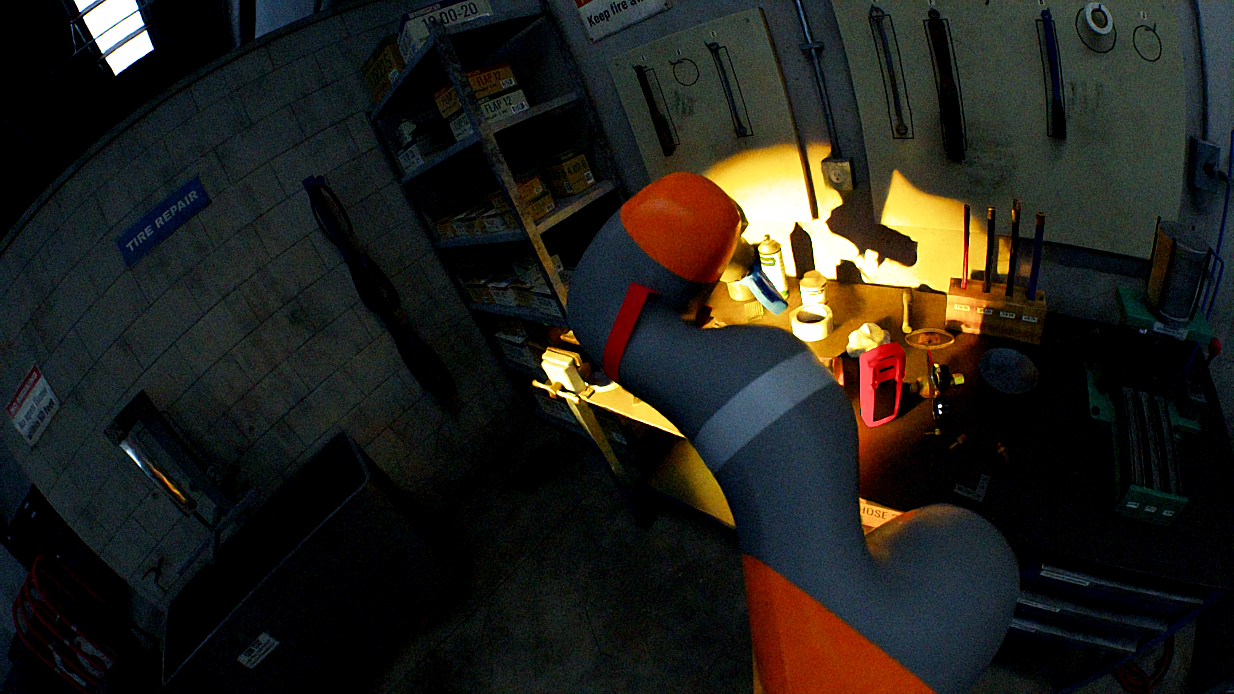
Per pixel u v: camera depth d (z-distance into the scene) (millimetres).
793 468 273
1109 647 309
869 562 232
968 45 539
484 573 1805
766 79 930
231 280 1350
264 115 1284
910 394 771
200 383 1293
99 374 898
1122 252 488
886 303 1026
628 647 1324
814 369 311
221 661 869
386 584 1408
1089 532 359
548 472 2123
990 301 733
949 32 550
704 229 373
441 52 983
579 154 1502
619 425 1776
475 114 1095
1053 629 439
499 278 1910
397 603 1440
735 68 962
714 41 941
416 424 2113
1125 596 293
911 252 991
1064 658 572
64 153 2698
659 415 1024
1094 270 593
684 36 981
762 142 1065
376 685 1380
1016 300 695
